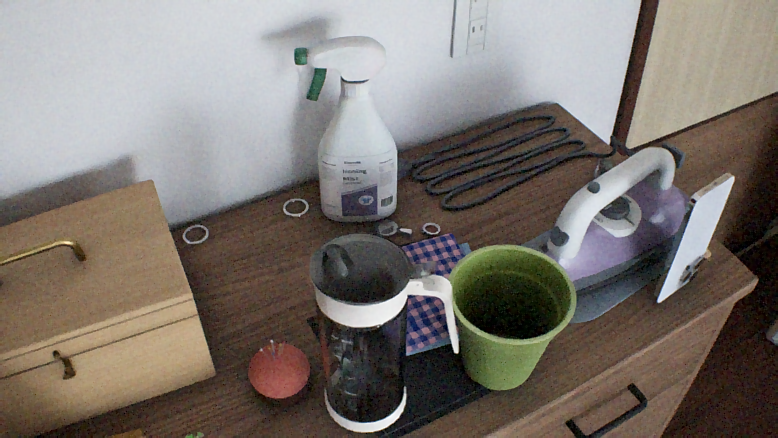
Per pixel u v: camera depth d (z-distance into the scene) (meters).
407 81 0.909
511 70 0.990
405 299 0.561
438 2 0.852
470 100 0.988
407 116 0.948
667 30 1.125
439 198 0.898
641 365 0.783
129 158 0.774
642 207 0.780
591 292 0.781
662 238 0.799
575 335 0.741
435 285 0.557
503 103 1.025
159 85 0.737
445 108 0.974
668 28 1.123
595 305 0.769
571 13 0.976
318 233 0.851
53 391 0.610
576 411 0.765
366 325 0.544
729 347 1.698
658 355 0.794
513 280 0.695
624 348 0.728
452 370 0.709
